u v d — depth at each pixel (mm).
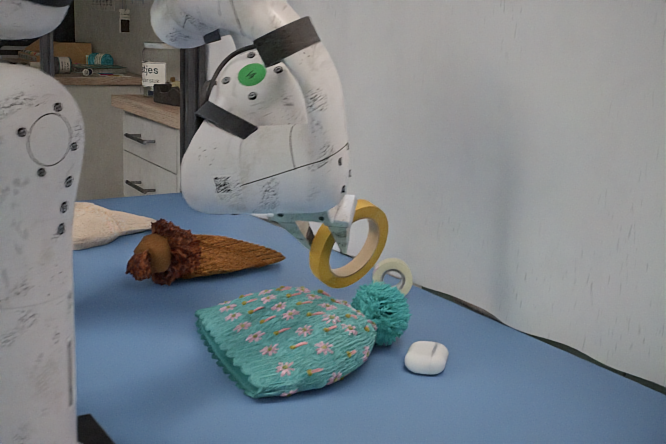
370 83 1350
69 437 643
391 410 871
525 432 837
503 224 1135
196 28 965
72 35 5411
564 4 1010
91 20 4997
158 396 881
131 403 863
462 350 1037
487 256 1174
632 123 954
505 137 1122
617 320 993
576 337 1056
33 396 606
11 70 567
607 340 1008
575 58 1009
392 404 885
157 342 1022
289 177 702
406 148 1278
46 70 1606
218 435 805
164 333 1051
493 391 927
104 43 4824
